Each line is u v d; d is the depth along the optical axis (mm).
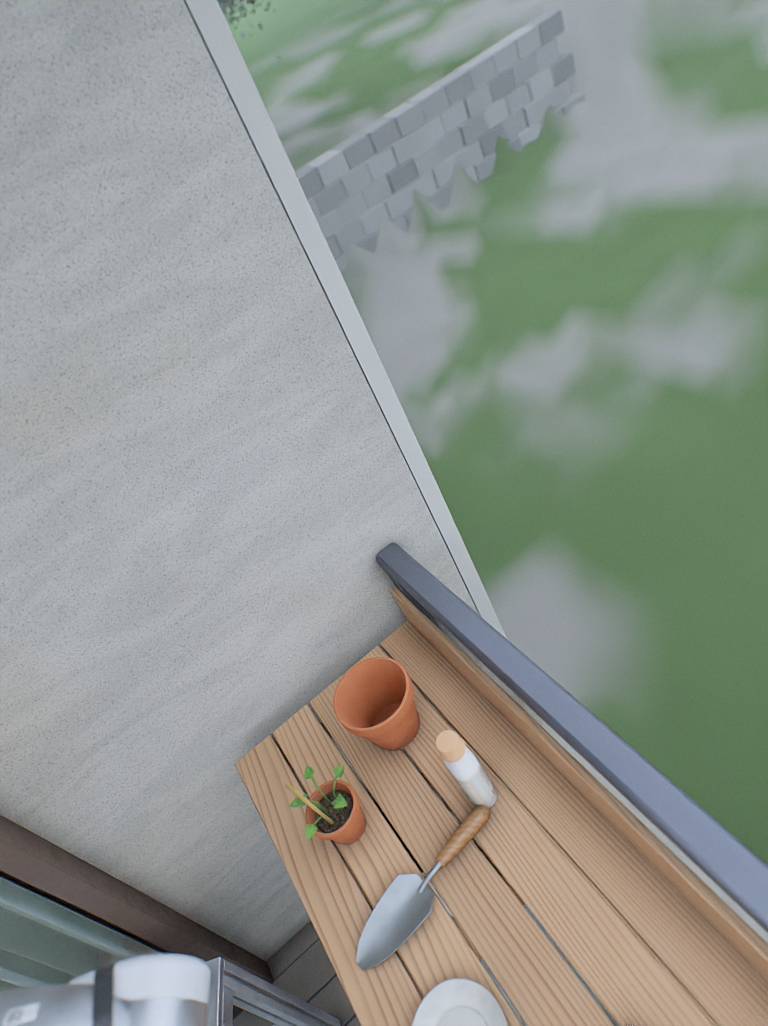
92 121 811
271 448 1119
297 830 1144
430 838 1049
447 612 1161
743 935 744
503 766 1085
